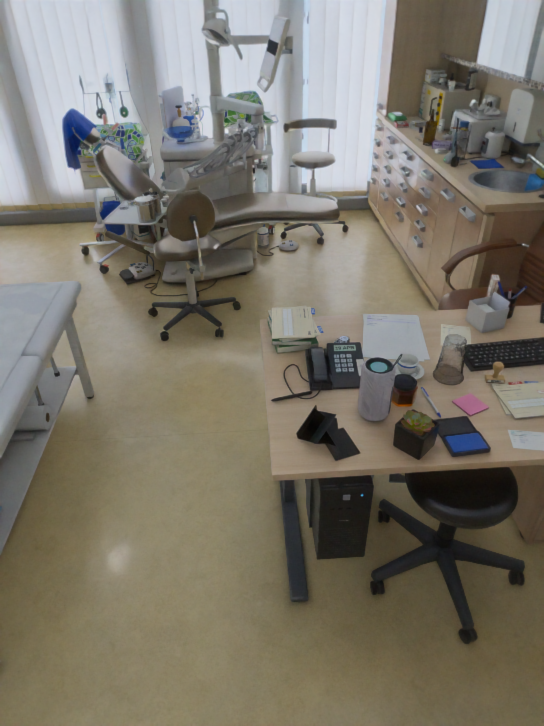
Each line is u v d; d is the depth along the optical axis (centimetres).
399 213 403.5
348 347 175.8
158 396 281.8
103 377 297.1
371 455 142.0
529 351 176.8
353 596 186.4
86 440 255.4
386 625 177.6
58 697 162.1
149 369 302.2
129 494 227.1
